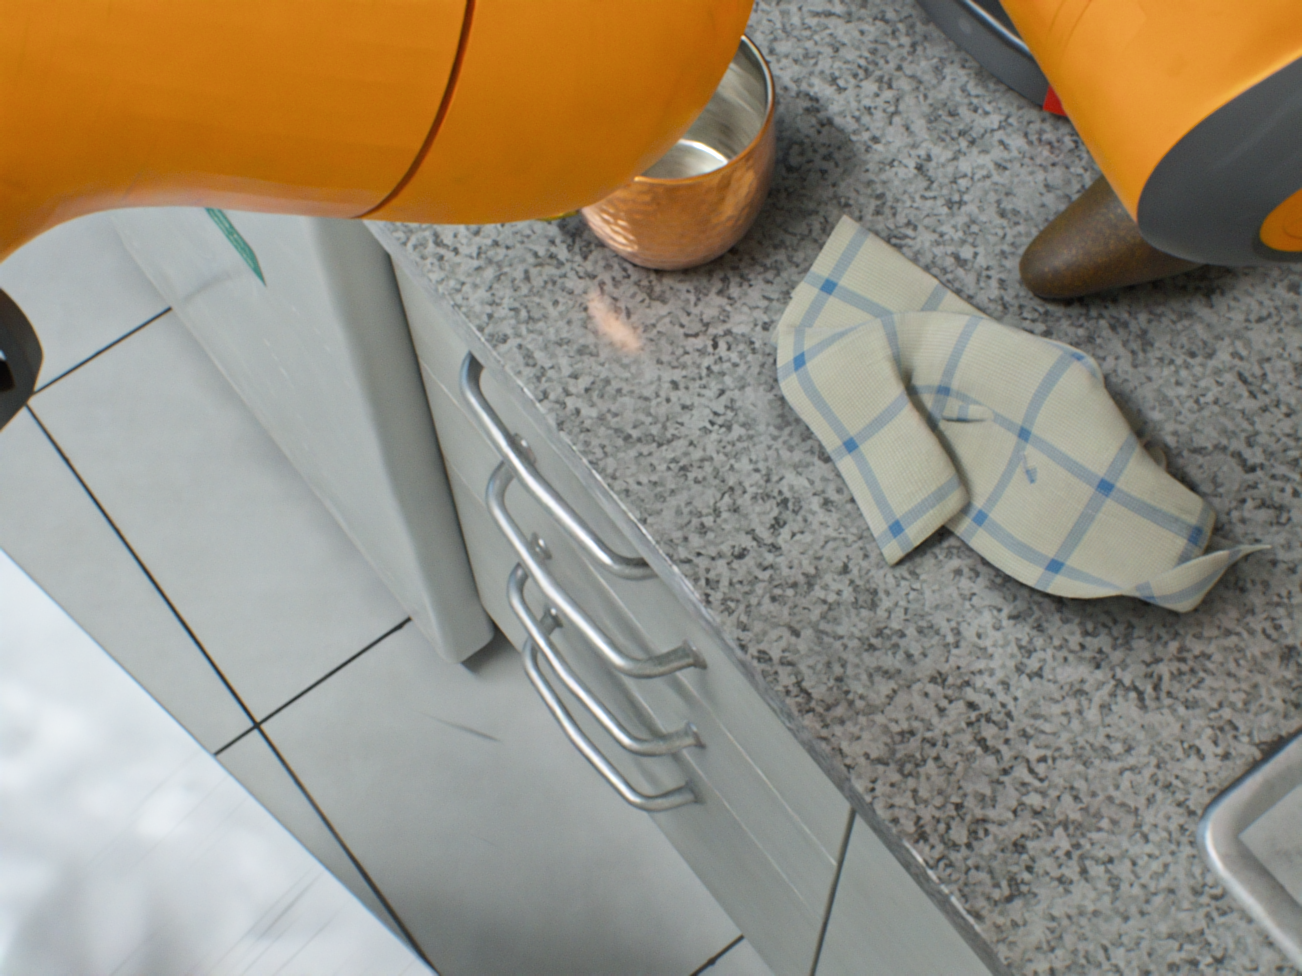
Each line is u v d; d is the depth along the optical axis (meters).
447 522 1.526
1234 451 0.904
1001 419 0.872
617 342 0.928
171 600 1.841
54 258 1.996
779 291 0.940
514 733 1.787
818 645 0.865
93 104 0.346
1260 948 0.810
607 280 0.942
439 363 1.245
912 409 0.875
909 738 0.847
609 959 1.702
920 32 1.003
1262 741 0.847
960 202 0.960
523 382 0.920
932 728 0.849
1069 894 0.819
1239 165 0.505
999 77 0.979
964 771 0.841
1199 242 0.532
